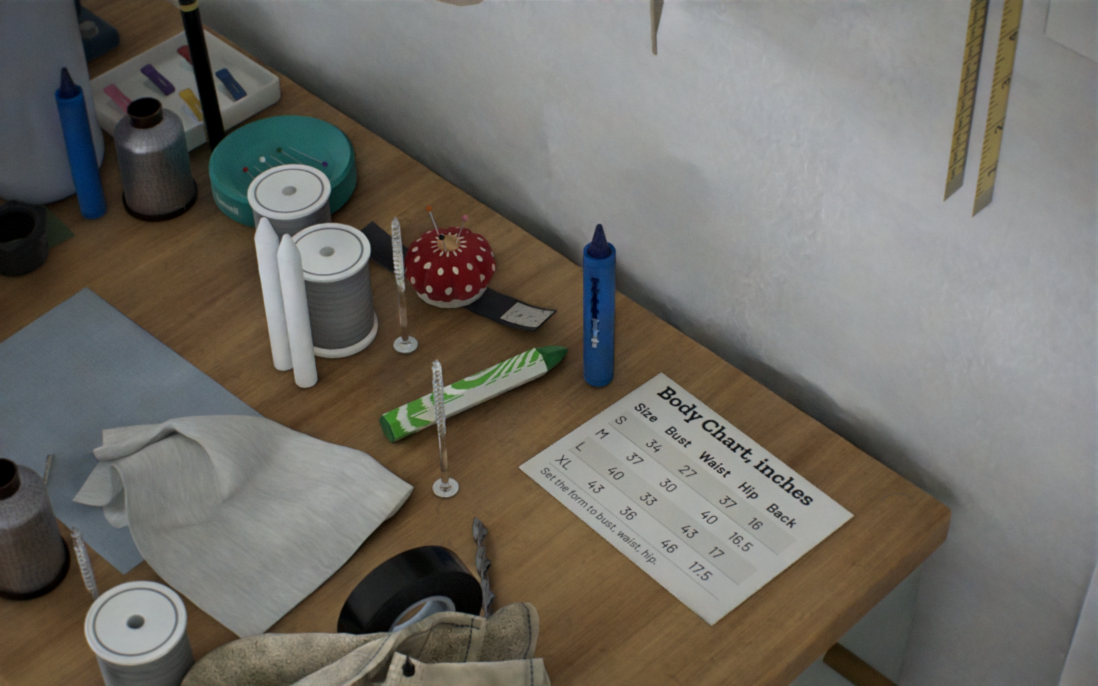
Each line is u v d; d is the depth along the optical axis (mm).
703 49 1018
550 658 951
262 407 1082
